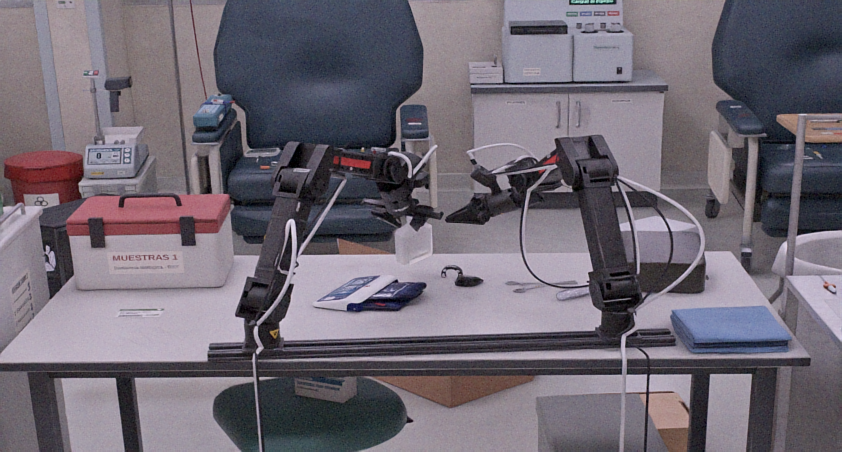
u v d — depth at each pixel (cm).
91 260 279.6
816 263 307.0
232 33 534.0
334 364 239.3
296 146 242.4
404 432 360.4
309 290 279.4
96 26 566.9
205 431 363.5
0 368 241.4
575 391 386.7
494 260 298.7
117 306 271.3
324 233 492.8
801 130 249.9
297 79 536.8
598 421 290.8
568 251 529.9
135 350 245.6
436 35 608.6
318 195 240.0
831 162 480.9
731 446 347.9
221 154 488.8
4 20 611.4
